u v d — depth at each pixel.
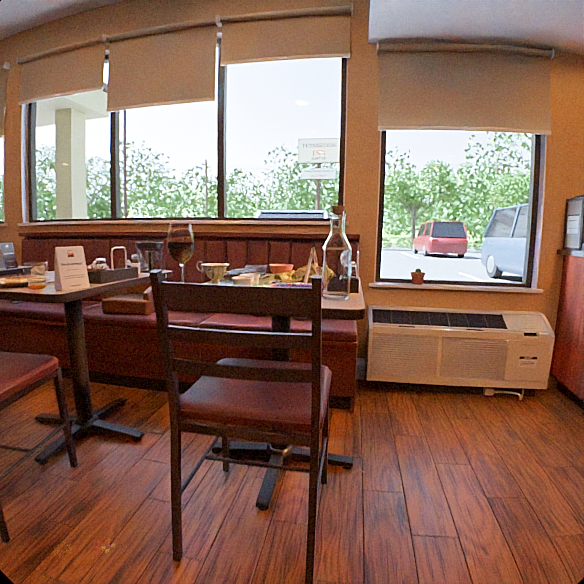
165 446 1.504
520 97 1.892
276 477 1.266
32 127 2.523
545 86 1.858
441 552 0.964
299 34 2.042
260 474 1.344
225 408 0.914
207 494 1.220
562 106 1.871
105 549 0.941
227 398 0.960
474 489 1.238
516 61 1.868
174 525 0.926
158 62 2.207
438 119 1.990
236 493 1.235
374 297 2.214
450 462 1.412
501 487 1.237
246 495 1.224
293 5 2.035
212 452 1.475
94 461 1.360
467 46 1.867
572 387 1.797
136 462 1.379
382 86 2.014
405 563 0.933
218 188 2.338
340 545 1.007
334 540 1.027
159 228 2.382
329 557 0.963
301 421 0.877
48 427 1.578
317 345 0.793
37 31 2.331
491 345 1.929
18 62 2.341
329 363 1.807
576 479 1.232
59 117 5.083
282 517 1.123
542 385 1.910
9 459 1.299
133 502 1.152
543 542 0.951
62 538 0.953
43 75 2.352
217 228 2.316
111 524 1.041
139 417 1.740
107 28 2.242
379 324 2.046
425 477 1.323
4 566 0.775
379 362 2.055
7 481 1.166
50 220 2.588
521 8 1.485
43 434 1.515
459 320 2.019
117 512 1.097
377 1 1.580
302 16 2.027
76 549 0.921
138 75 2.238
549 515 1.065
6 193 2.560
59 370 1.248
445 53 1.932
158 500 1.175
